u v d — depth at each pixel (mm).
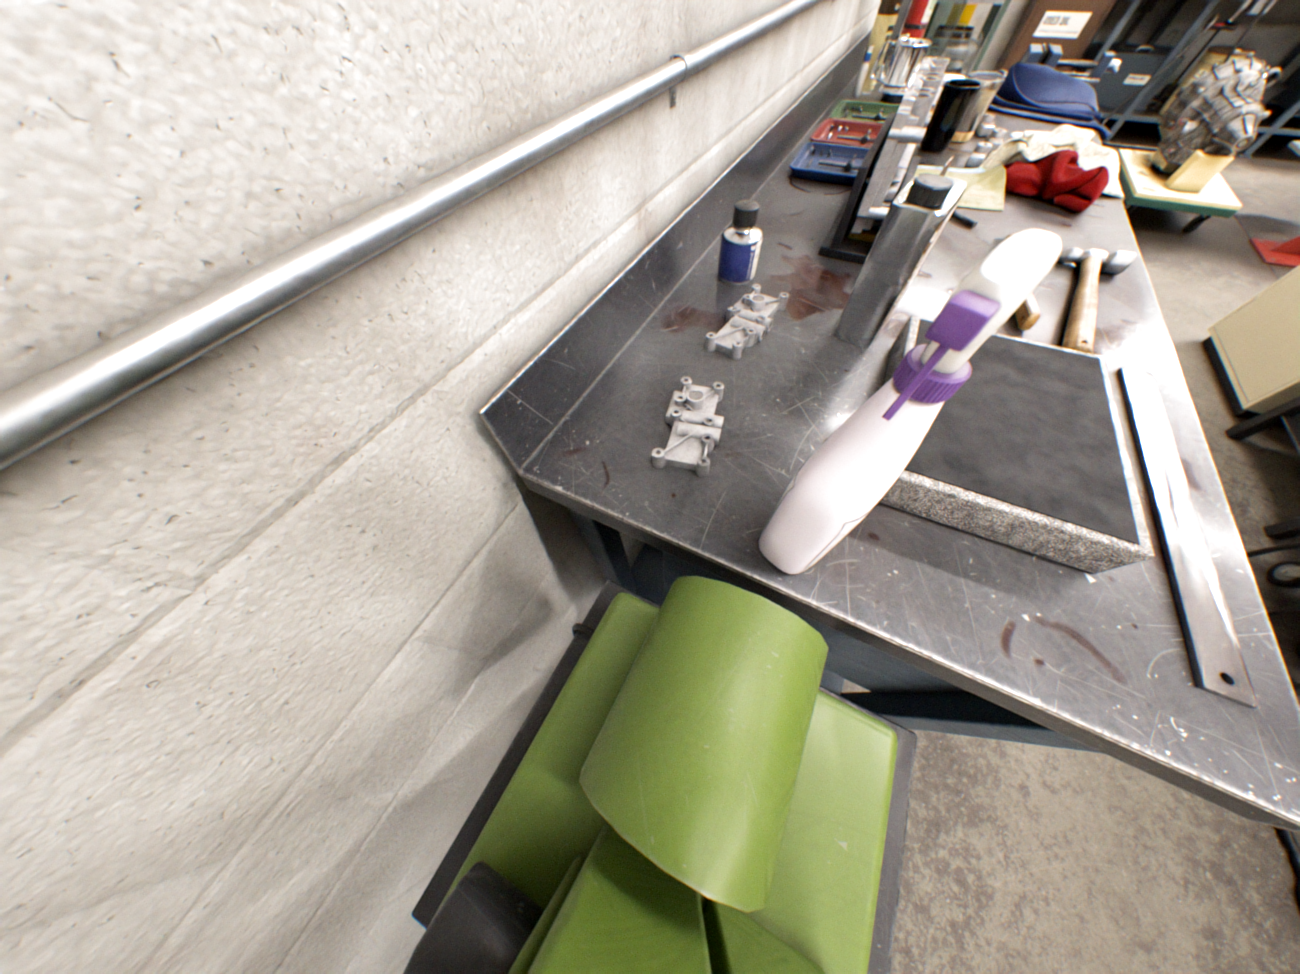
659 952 138
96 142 136
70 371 141
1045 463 350
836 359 513
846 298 590
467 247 281
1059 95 1070
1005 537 353
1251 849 871
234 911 322
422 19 206
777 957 203
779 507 297
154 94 143
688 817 163
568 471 421
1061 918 820
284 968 410
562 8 276
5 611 158
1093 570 340
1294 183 2775
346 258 200
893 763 274
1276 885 839
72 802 200
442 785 584
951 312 131
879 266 441
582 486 409
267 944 373
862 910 233
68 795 198
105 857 223
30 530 156
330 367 230
